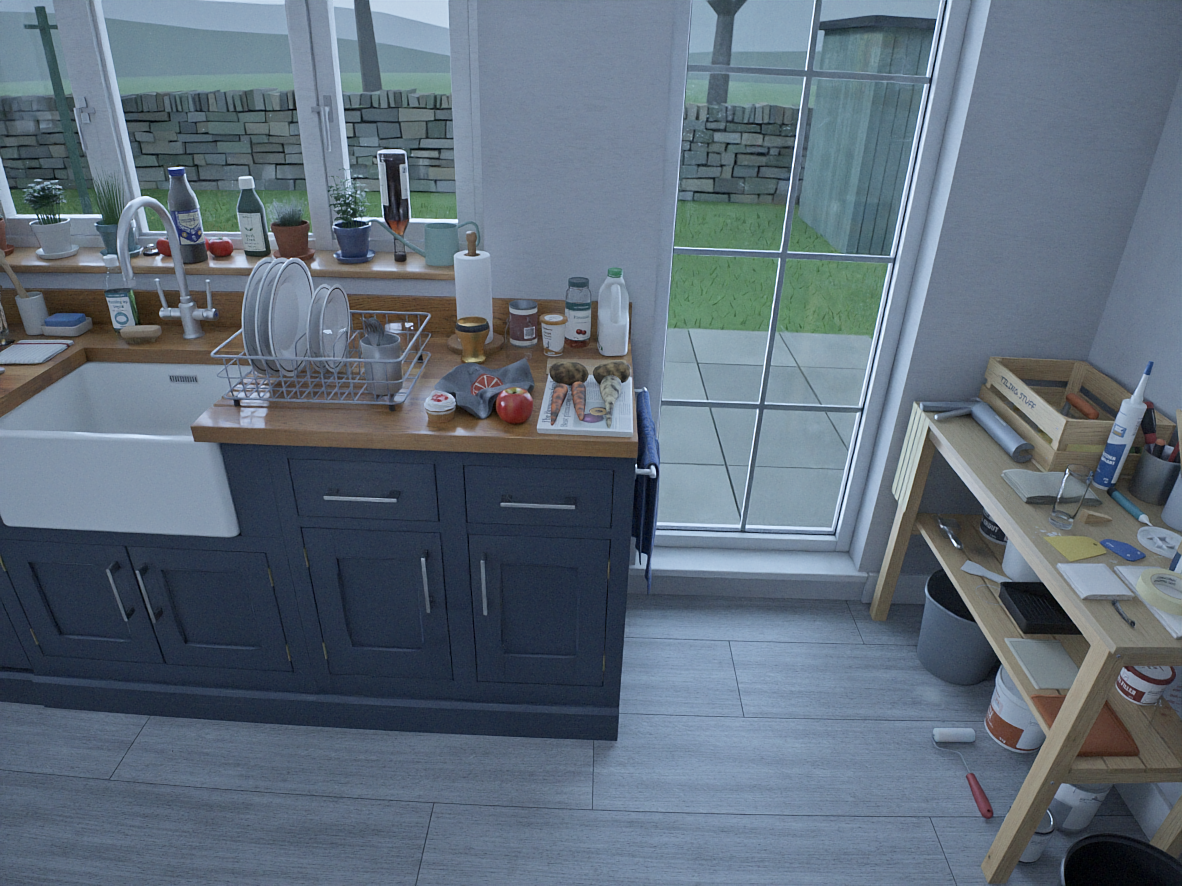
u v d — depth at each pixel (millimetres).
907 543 2257
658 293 2119
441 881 1608
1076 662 1694
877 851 1692
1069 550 1475
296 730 1957
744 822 1757
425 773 1855
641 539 1738
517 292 2020
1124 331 1912
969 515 2245
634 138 1825
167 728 1940
